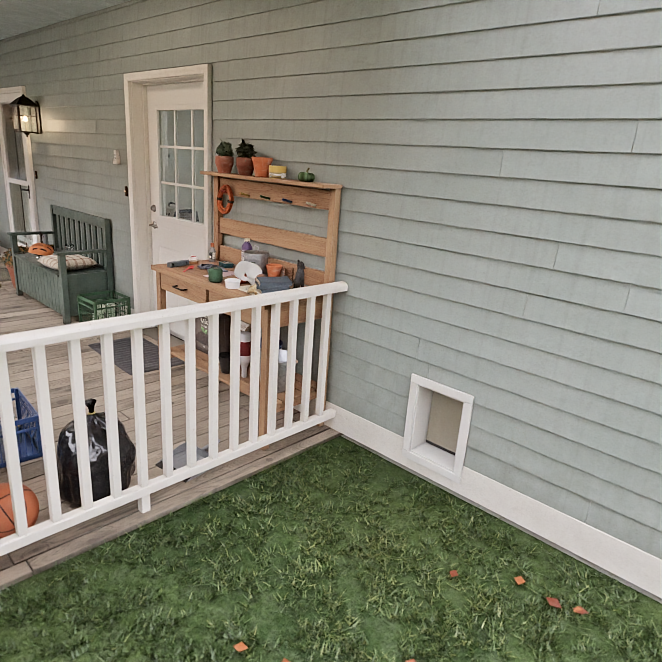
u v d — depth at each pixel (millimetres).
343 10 2685
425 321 2677
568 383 2225
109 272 4970
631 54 1874
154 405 3421
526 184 2208
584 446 2234
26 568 2046
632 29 1857
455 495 2735
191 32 3575
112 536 2254
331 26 2761
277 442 3078
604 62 1934
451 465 2750
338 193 2878
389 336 2852
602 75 1942
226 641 1820
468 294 2479
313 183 2819
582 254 2103
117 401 3439
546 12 2035
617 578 2240
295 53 2967
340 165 2885
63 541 2198
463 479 2673
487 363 2478
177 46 3700
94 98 4686
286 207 3233
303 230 3166
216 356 2472
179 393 3614
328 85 2838
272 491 2634
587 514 2275
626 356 2056
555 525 2374
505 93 2203
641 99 1875
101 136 4727
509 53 2156
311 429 3254
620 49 1896
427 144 2485
